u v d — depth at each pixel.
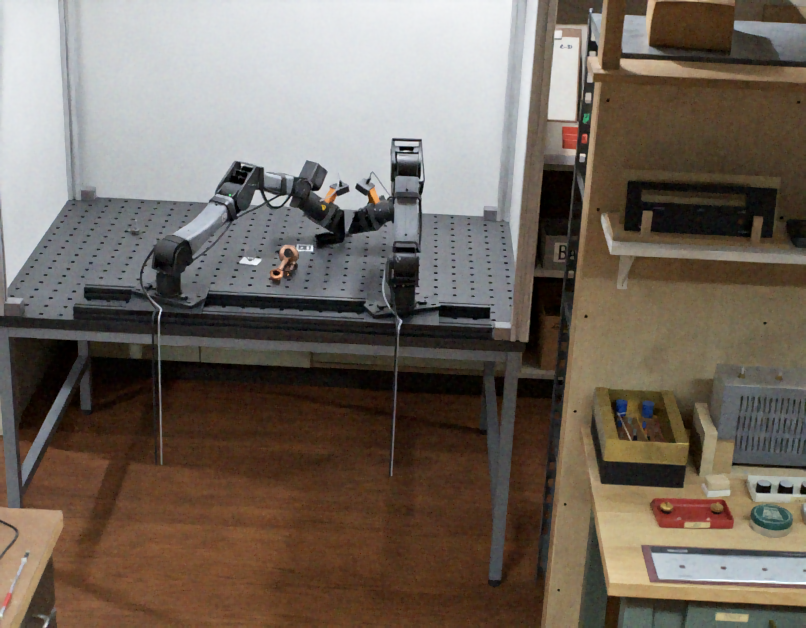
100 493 4.409
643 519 2.939
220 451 4.673
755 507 2.940
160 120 4.491
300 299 3.866
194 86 4.446
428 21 4.350
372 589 4.014
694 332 3.227
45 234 4.285
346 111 4.466
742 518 2.959
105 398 4.970
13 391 3.859
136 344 4.991
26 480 4.041
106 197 4.595
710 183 3.090
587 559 3.369
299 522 4.309
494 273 4.160
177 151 4.529
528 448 4.779
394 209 3.832
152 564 4.078
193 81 4.440
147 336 3.774
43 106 4.200
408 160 3.820
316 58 4.403
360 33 4.369
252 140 4.509
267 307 3.873
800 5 4.949
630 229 2.986
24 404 4.866
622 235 2.963
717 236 2.981
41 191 4.225
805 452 3.093
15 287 3.922
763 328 3.218
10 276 3.937
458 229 4.472
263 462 4.621
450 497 4.476
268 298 3.867
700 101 3.021
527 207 3.609
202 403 4.967
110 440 4.707
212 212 3.867
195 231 3.807
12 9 3.828
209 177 4.560
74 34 4.365
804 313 3.201
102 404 4.929
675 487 3.058
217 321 3.755
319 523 4.309
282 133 4.498
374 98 4.447
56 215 4.420
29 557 2.687
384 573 4.087
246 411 4.928
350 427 4.857
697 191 2.967
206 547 4.167
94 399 4.960
